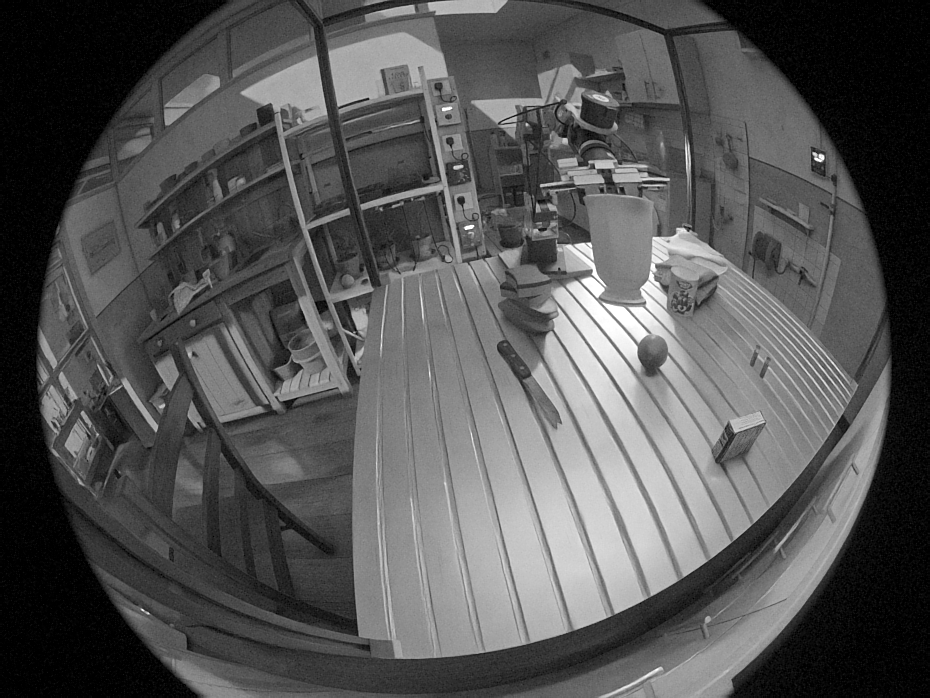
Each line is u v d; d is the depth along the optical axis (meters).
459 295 0.856
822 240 0.673
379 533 0.394
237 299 1.238
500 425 0.513
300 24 1.033
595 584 0.288
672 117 1.516
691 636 0.245
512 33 2.299
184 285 1.208
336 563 0.978
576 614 0.262
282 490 1.265
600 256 0.321
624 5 0.934
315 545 0.943
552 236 0.841
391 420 0.557
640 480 0.386
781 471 0.284
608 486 0.391
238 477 0.631
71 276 1.154
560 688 0.312
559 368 0.588
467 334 0.715
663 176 1.602
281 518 0.803
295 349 1.653
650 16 0.836
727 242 1.611
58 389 0.942
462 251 1.633
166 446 0.338
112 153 0.608
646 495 0.368
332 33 0.865
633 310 0.690
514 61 2.879
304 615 0.532
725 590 0.390
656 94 1.300
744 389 0.439
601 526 0.349
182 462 1.429
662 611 0.616
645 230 0.285
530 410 0.526
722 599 0.333
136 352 1.298
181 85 0.836
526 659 0.622
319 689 0.413
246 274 1.157
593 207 0.303
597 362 0.582
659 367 0.539
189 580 0.083
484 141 3.671
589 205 0.308
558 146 2.755
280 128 0.940
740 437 0.318
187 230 1.327
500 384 0.583
